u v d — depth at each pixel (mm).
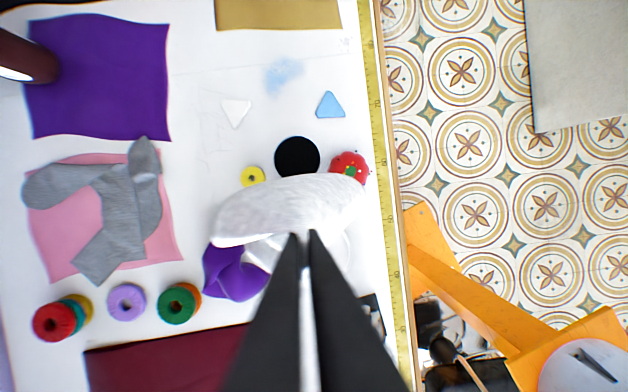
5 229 396
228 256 379
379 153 397
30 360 405
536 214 1298
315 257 82
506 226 1299
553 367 447
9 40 310
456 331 1287
